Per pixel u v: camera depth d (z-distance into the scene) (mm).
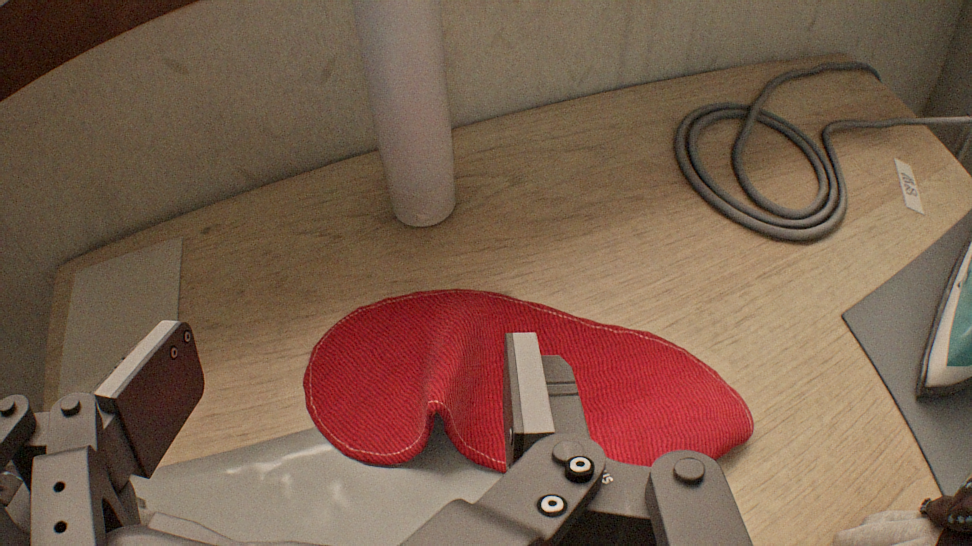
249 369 263
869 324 256
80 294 294
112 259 313
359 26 225
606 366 255
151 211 336
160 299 291
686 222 316
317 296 291
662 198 329
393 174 289
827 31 454
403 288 293
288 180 352
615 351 260
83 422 75
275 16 278
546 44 365
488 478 225
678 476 70
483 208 328
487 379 250
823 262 291
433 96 253
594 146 361
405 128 261
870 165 350
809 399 236
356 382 254
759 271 290
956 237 294
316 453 234
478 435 234
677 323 272
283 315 284
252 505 215
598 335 266
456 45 341
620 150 358
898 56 542
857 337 253
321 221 327
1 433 65
